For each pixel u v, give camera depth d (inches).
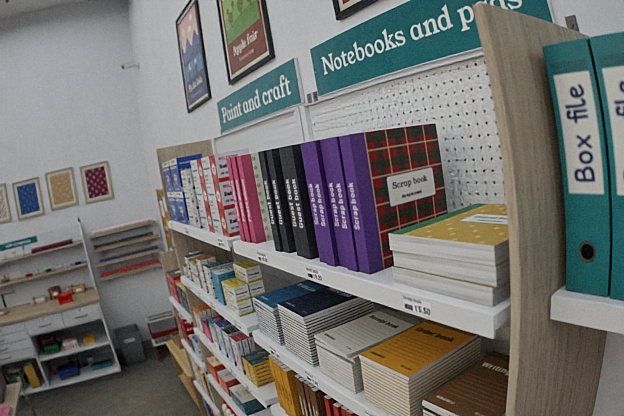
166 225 167.86
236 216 55.24
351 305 43.27
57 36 157.35
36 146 157.71
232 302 60.60
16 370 140.07
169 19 111.77
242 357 63.45
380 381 31.23
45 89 157.50
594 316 17.37
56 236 163.97
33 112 155.69
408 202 31.57
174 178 75.86
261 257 44.56
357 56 46.25
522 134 17.95
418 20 37.00
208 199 59.57
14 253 150.49
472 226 24.68
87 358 164.25
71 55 161.86
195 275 77.78
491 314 19.77
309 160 33.92
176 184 75.34
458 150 35.72
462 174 35.95
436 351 30.78
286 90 61.76
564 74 17.25
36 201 158.86
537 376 20.38
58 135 162.47
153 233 186.31
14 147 152.47
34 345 141.18
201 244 90.29
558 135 18.54
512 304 18.96
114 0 168.62
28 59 151.70
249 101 73.70
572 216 18.75
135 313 183.09
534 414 20.92
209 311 85.60
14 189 153.39
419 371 28.56
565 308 19.02
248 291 59.70
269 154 39.92
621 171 15.61
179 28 103.18
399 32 39.64
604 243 17.21
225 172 54.23
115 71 172.89
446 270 23.29
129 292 181.58
